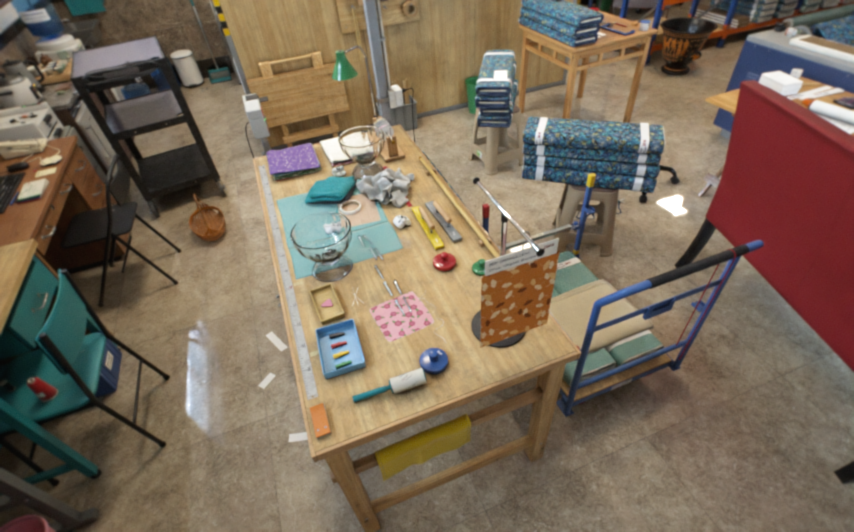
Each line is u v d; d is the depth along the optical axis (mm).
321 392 1335
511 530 1757
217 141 4398
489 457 1778
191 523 1854
